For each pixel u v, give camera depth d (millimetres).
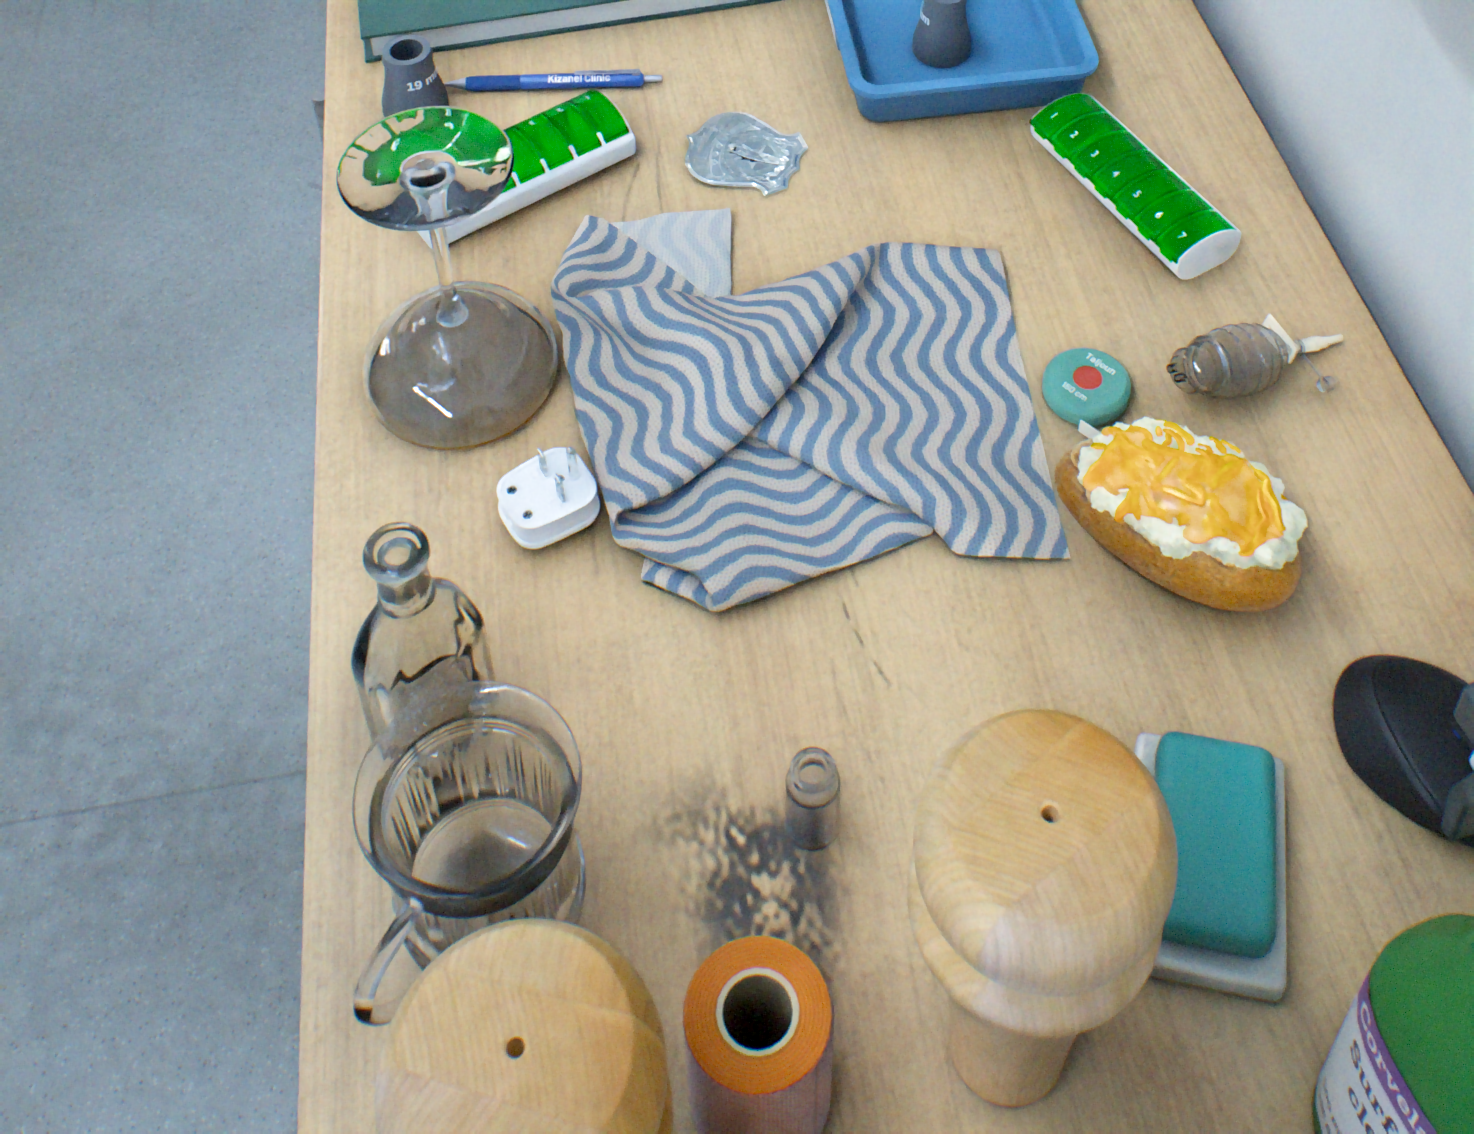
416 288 1024
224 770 1735
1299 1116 695
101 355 2132
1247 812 750
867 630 857
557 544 893
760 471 920
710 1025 649
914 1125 692
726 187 1088
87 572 1904
